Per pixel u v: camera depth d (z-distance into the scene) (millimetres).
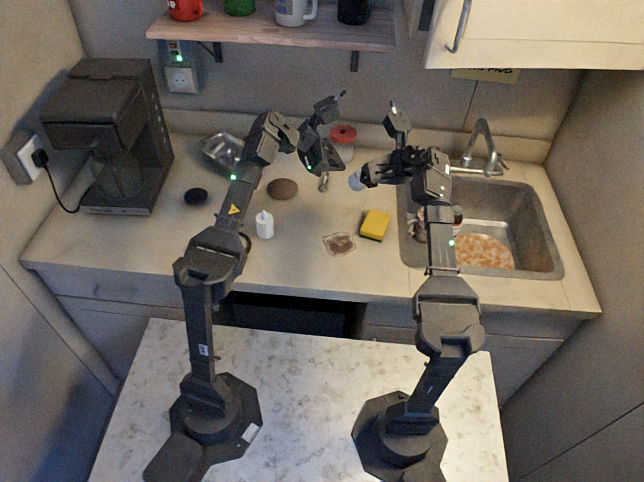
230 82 1318
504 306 1040
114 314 1267
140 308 1229
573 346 1149
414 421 806
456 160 1389
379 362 1057
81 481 1426
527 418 1368
